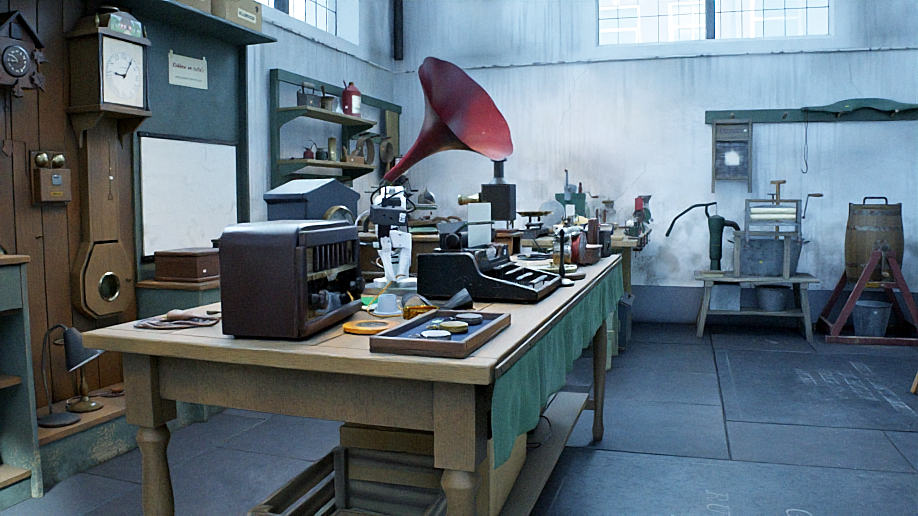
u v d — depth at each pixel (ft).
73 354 7.852
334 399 3.703
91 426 8.191
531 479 6.485
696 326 17.319
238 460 8.609
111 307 9.582
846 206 16.525
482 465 5.340
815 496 7.292
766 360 13.710
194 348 3.659
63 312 9.021
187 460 8.599
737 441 9.119
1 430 7.401
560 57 18.464
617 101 18.089
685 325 17.767
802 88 16.639
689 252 17.806
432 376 3.238
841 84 16.346
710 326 17.557
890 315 16.377
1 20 7.662
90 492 7.506
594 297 6.489
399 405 3.585
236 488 7.742
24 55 7.918
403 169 6.953
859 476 7.774
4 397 7.340
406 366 3.275
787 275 15.333
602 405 9.255
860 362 13.318
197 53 11.679
